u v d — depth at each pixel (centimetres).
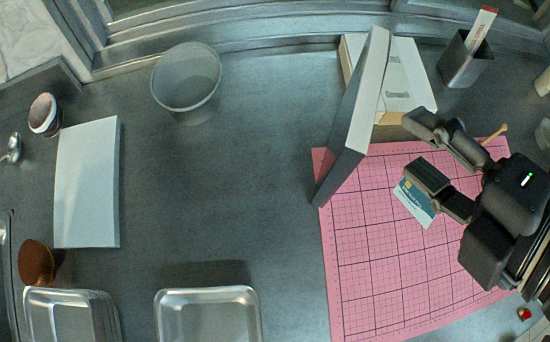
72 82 45.9
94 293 31.4
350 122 25.6
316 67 52.3
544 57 59.1
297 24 52.3
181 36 50.7
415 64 48.7
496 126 51.4
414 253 43.1
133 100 49.0
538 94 56.1
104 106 48.5
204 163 46.2
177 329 37.8
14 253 38.8
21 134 46.1
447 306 40.5
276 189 45.5
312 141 48.1
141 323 38.3
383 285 41.5
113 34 50.2
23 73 40.1
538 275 11.1
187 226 43.2
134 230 42.5
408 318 40.0
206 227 43.4
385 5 55.7
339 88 51.2
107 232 40.1
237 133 47.9
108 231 40.1
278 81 51.0
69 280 39.0
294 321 39.9
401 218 44.6
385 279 41.8
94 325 28.0
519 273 12.6
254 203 44.8
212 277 41.3
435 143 20.8
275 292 41.1
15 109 45.4
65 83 45.3
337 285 41.4
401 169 47.0
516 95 54.8
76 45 41.9
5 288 43.9
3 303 41.6
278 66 52.0
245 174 46.0
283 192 45.4
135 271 40.6
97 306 30.0
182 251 42.1
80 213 40.6
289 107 49.6
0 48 31.6
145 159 45.9
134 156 46.0
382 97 46.1
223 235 43.2
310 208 44.9
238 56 52.3
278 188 45.6
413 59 49.0
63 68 41.8
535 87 56.2
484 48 46.2
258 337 34.9
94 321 28.3
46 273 34.4
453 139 19.2
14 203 41.7
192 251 42.2
